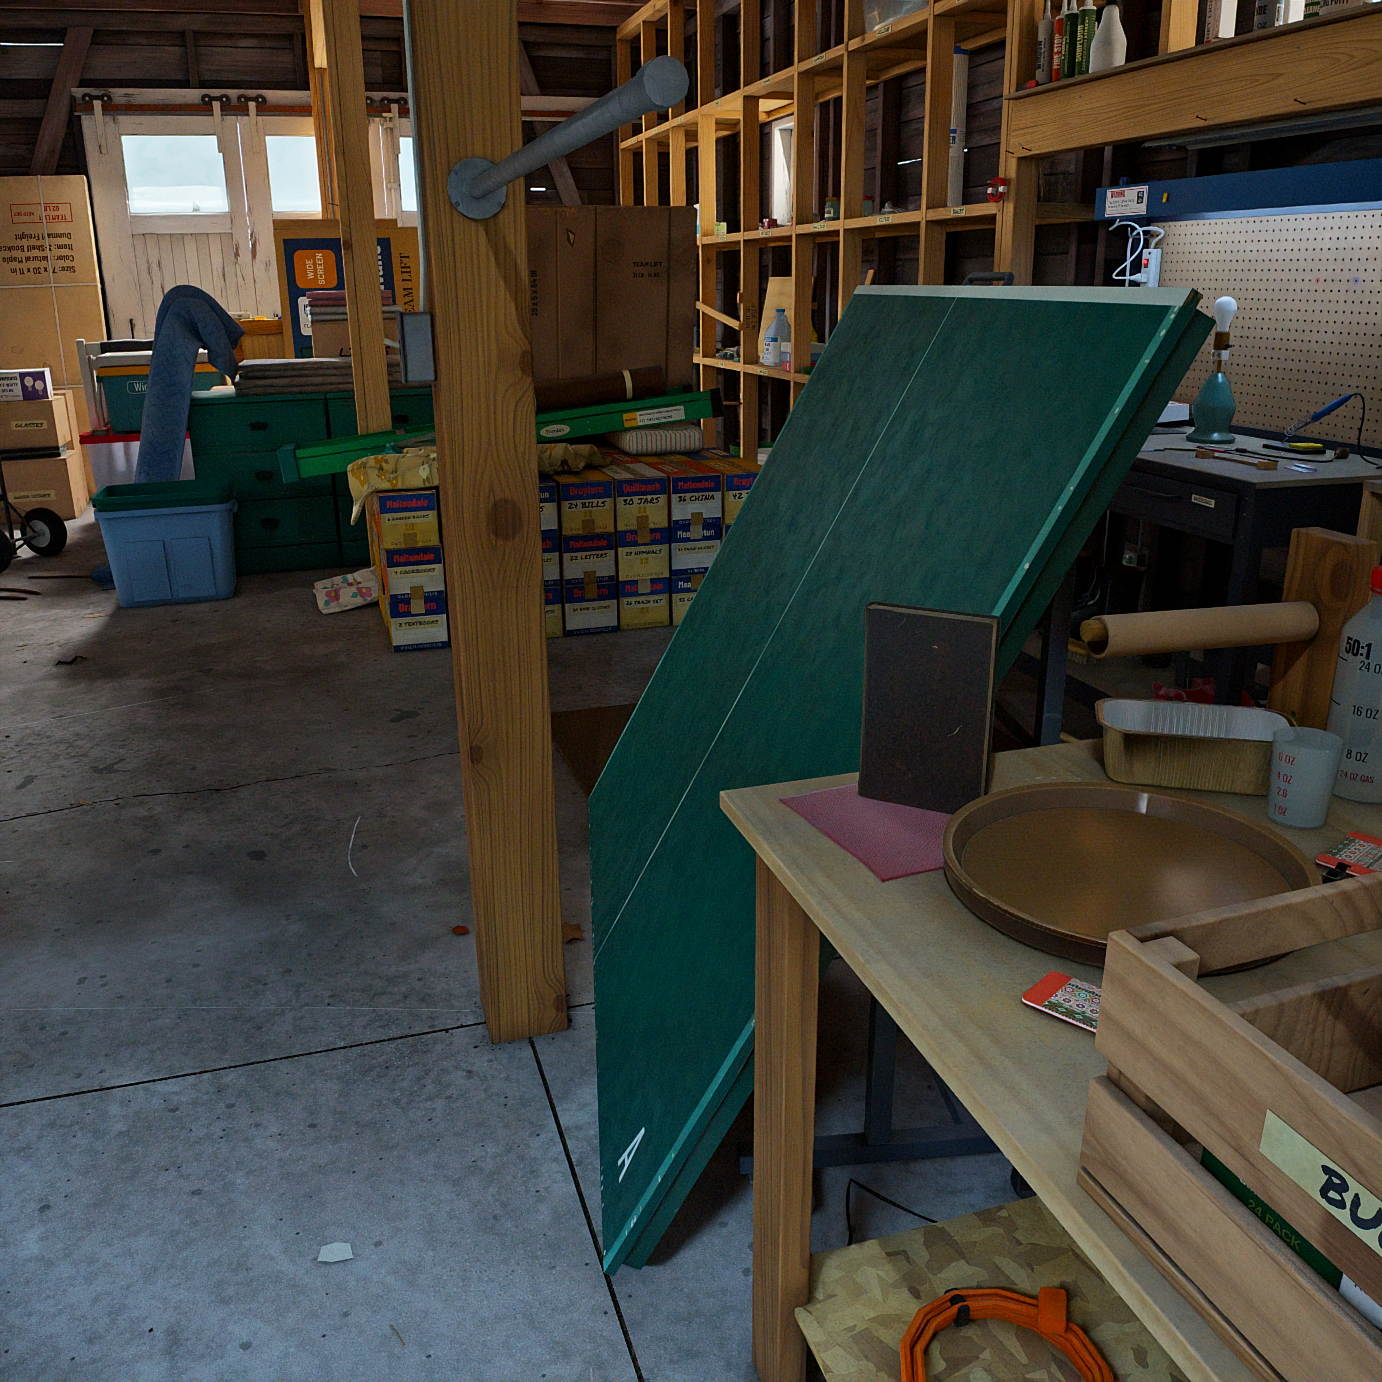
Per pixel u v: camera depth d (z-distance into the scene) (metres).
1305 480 2.578
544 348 5.224
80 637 4.662
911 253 5.668
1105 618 1.240
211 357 5.293
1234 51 2.881
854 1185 1.788
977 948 0.952
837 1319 1.344
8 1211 1.729
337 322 5.892
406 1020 2.202
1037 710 1.618
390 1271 1.630
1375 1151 0.485
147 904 2.620
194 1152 1.858
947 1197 1.759
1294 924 0.680
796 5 5.282
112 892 2.673
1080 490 1.260
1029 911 0.987
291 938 2.482
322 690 4.015
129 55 7.500
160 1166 1.826
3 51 7.278
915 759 1.190
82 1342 1.508
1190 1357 0.585
